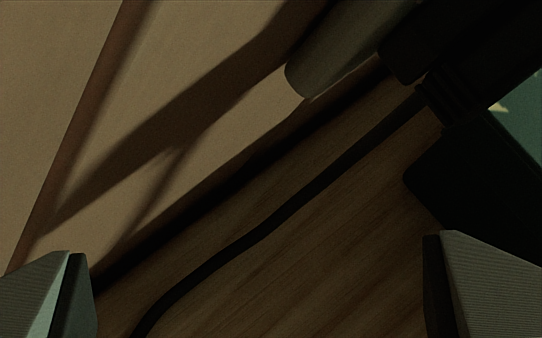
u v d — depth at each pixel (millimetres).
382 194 459
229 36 195
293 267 441
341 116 464
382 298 447
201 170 356
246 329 430
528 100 390
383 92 471
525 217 408
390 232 455
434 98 252
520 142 385
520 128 387
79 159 202
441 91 249
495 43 233
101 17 128
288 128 431
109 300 420
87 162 207
